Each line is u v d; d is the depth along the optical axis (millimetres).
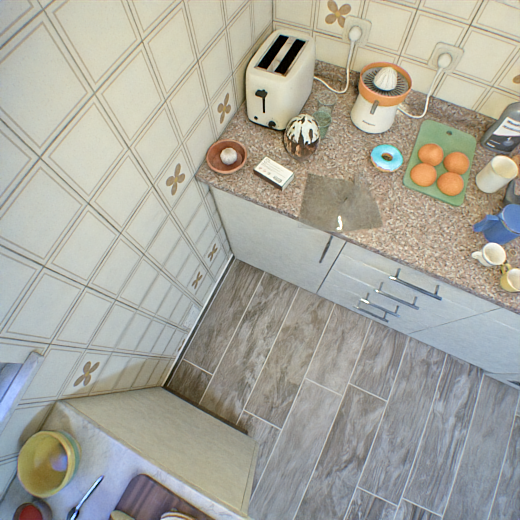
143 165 724
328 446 1469
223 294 1762
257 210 1049
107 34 482
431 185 915
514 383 1420
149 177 766
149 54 588
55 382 732
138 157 695
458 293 909
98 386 943
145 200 791
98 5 442
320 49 1032
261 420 1526
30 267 538
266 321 1698
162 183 831
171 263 1087
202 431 1149
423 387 1538
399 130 1004
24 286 541
